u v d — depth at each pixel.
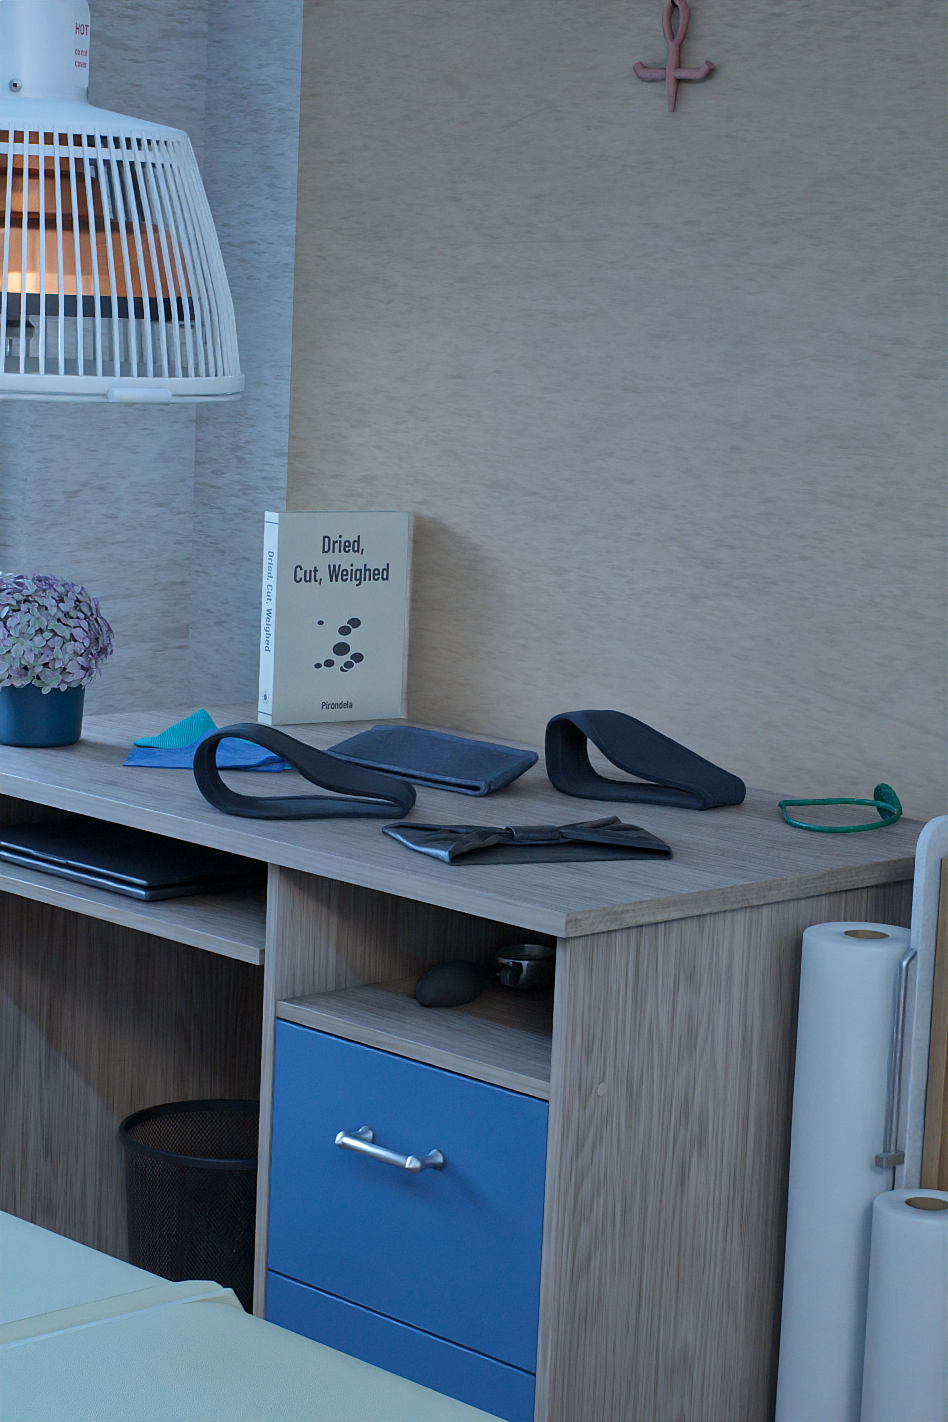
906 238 3.248
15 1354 1.881
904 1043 2.863
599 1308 2.845
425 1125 2.908
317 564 3.718
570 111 3.575
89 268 1.493
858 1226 2.892
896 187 3.253
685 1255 2.920
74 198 1.476
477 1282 2.872
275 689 3.711
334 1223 3.010
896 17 3.238
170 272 1.504
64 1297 1.985
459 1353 2.896
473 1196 2.868
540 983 3.125
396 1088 2.933
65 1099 3.741
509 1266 2.841
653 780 3.269
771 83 3.362
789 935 2.964
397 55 3.772
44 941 3.688
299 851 2.973
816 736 3.380
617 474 3.562
